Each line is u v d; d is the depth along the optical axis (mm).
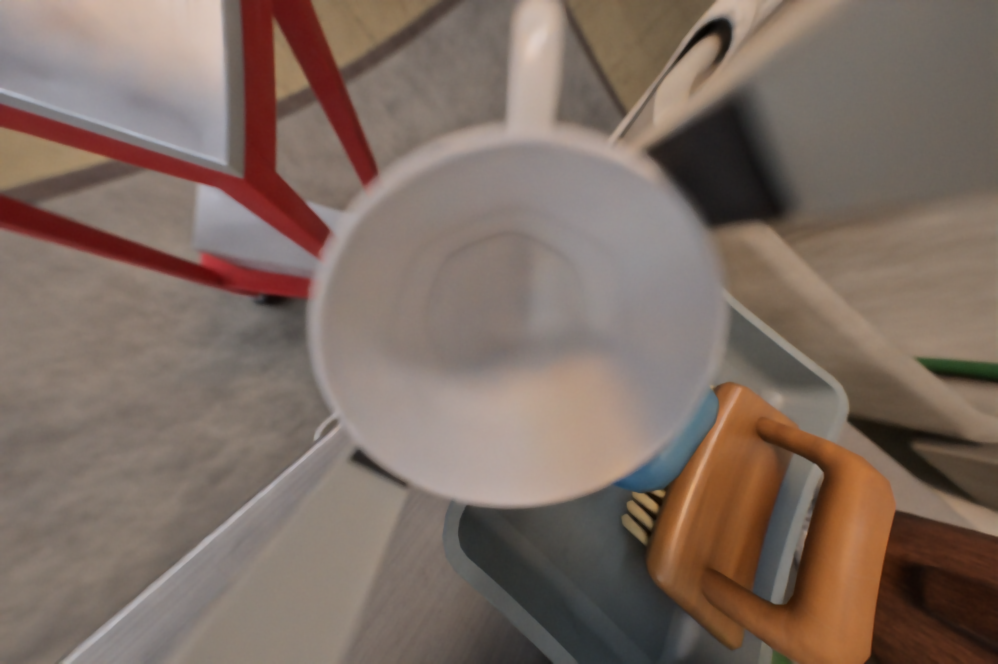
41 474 782
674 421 57
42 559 776
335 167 998
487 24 1220
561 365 98
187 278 662
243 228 638
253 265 684
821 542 139
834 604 130
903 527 205
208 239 622
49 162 838
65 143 257
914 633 184
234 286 716
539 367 108
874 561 133
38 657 770
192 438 836
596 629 172
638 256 52
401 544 153
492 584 137
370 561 51
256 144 269
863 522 137
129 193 862
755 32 300
